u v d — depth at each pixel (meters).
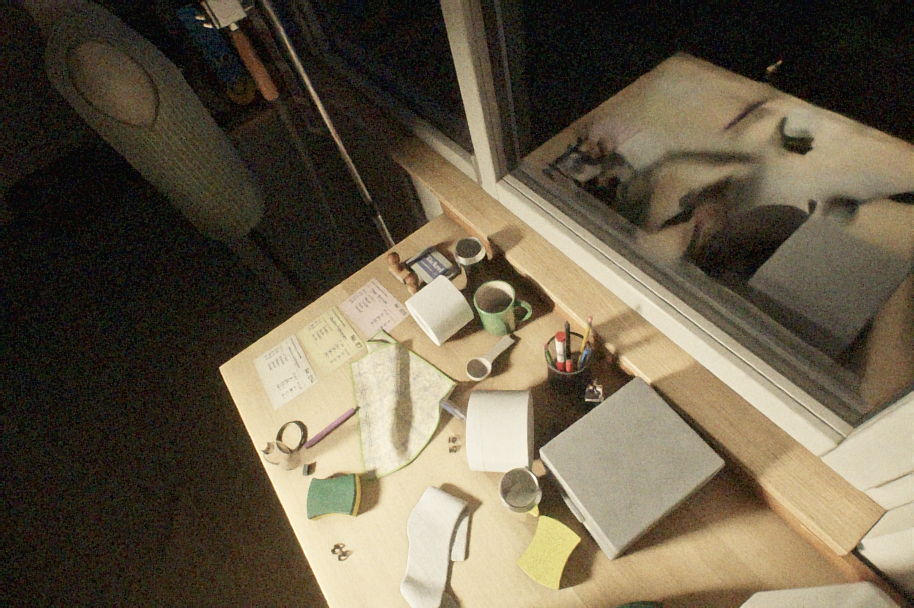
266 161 1.721
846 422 0.616
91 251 2.829
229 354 2.221
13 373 2.415
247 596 1.643
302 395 0.986
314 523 0.842
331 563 0.801
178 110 1.136
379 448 0.888
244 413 0.989
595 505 0.660
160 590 1.708
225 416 2.046
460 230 1.150
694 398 0.764
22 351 2.487
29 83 2.701
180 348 2.297
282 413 0.972
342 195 2.012
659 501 0.648
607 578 0.717
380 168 1.582
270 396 0.998
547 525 0.746
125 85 1.026
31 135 2.846
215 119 1.619
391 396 0.924
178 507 1.864
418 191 1.370
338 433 0.926
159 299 2.504
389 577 0.773
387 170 1.520
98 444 2.090
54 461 2.086
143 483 1.948
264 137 1.663
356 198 2.065
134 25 2.302
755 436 0.717
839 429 0.615
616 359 0.859
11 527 1.953
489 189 1.021
